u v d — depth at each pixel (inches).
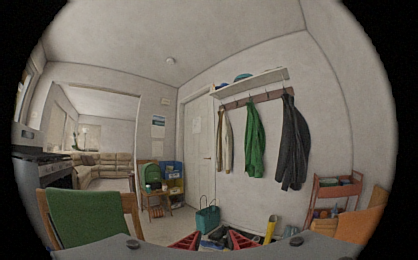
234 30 36.91
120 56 44.78
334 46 11.36
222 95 54.99
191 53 54.02
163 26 33.21
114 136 157.76
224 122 51.39
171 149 85.50
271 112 40.69
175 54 53.71
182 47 48.77
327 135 24.35
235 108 52.63
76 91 58.70
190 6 24.41
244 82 42.17
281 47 34.67
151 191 57.02
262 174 38.59
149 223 47.82
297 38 27.72
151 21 28.82
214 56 56.82
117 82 56.93
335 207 15.78
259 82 40.82
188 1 21.85
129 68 57.86
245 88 46.90
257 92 45.15
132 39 35.96
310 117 29.30
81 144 113.25
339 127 20.67
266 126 42.10
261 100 43.15
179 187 74.26
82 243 4.15
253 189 43.36
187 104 87.03
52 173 12.82
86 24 13.56
